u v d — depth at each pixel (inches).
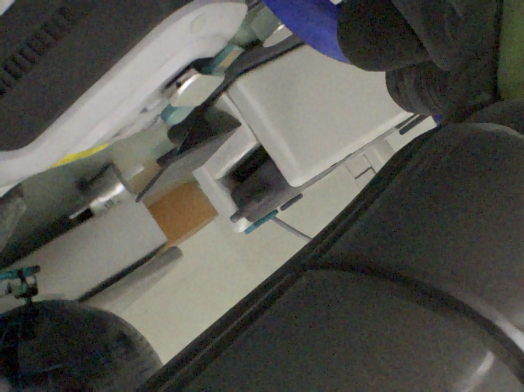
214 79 11.68
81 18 10.21
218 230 45.61
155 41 10.12
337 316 1.97
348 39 4.78
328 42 7.76
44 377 17.46
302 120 21.95
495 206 2.12
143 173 29.72
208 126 23.08
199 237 44.90
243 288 45.40
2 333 18.19
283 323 1.99
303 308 2.01
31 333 18.09
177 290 43.37
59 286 26.70
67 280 26.89
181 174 23.25
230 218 23.56
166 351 42.12
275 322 2.00
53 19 10.35
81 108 10.51
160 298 42.76
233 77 21.55
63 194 24.47
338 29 4.85
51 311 18.83
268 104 21.54
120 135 11.97
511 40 2.85
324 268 2.10
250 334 2.00
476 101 2.67
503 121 2.46
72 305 19.37
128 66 10.27
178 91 11.10
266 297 2.11
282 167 21.84
